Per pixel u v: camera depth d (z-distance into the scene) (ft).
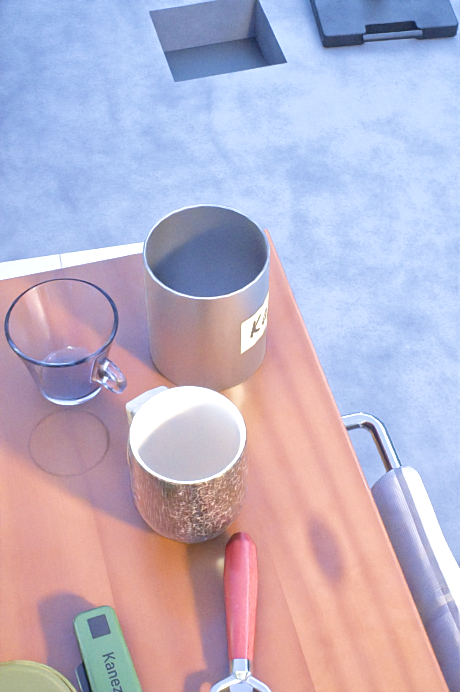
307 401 2.958
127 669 2.472
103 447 2.875
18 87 8.369
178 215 2.862
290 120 8.169
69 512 2.767
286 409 2.943
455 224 7.584
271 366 3.023
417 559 3.001
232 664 2.499
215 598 2.637
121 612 2.616
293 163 7.915
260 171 7.869
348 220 7.603
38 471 2.834
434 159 7.941
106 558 2.696
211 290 3.106
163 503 2.505
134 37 8.704
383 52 8.607
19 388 2.980
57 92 8.338
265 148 8.001
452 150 7.993
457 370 6.888
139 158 7.941
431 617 2.936
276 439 2.890
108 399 2.960
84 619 2.539
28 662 2.302
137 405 2.581
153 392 2.608
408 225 7.578
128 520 2.755
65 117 8.182
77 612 2.616
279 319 3.115
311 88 8.369
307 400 2.960
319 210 7.655
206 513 2.527
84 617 2.542
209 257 3.006
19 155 7.956
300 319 3.116
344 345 6.996
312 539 2.726
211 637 2.582
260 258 2.886
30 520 2.754
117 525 2.747
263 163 7.914
